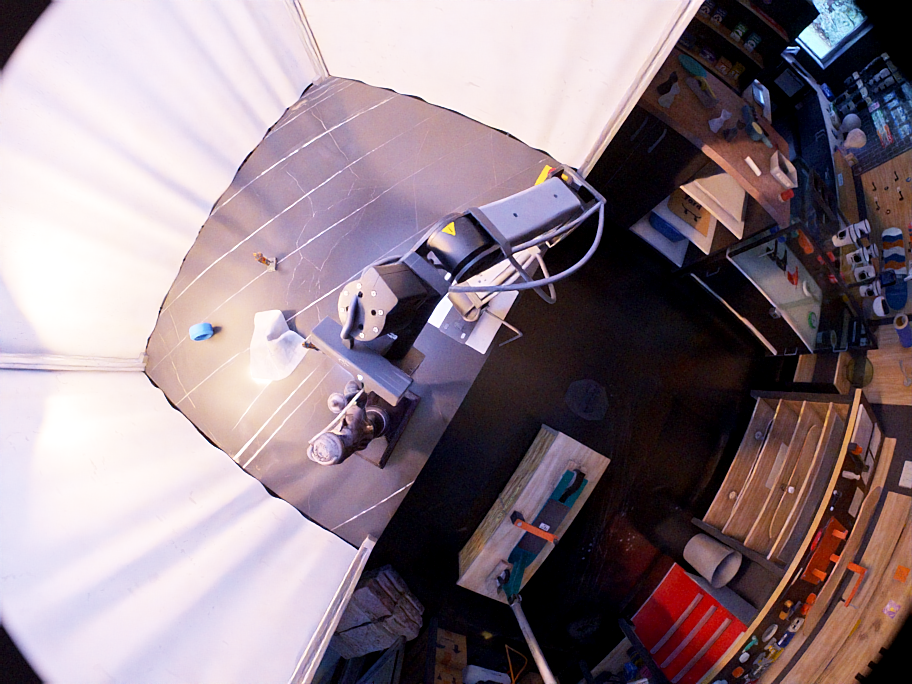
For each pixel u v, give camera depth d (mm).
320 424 806
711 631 922
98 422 484
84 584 184
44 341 401
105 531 296
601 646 1532
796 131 1805
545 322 1669
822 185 735
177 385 812
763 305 1306
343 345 346
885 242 888
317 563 636
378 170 848
